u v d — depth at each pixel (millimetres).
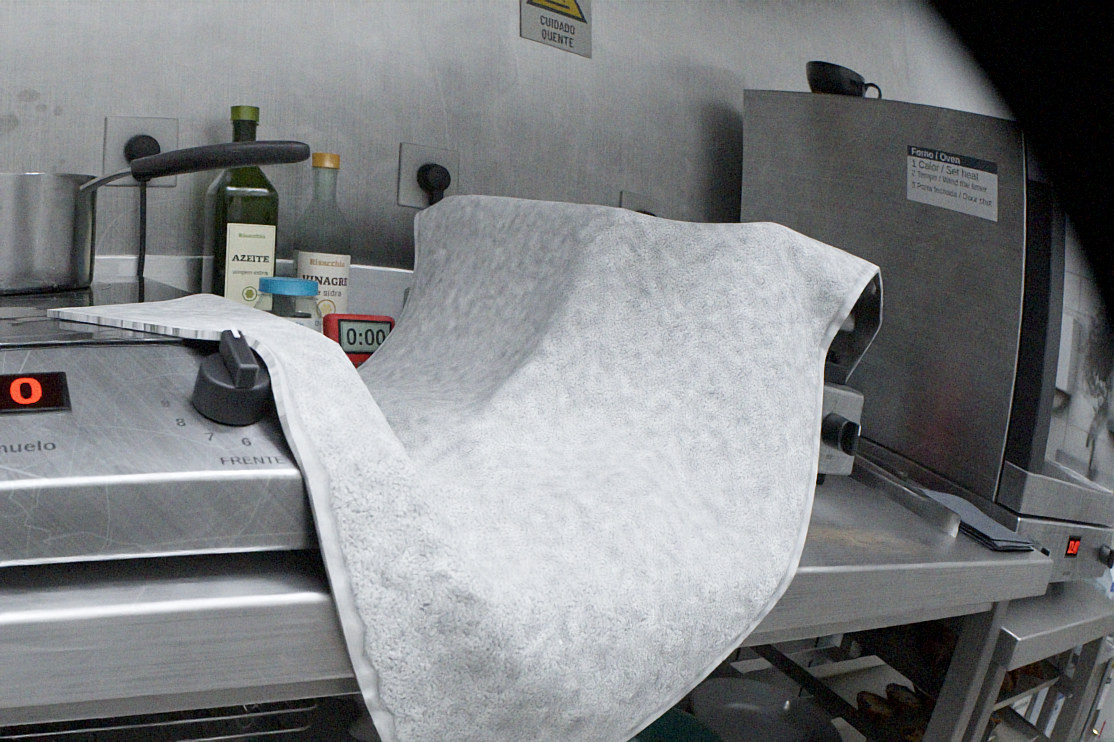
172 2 796
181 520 344
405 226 973
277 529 355
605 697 398
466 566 355
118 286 682
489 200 622
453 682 377
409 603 361
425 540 355
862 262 447
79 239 630
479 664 371
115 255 913
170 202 906
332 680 430
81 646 341
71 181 600
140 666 350
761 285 438
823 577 432
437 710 386
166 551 348
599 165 979
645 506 415
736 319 447
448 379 580
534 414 486
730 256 447
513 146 948
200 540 349
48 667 341
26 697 345
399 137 920
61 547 337
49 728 904
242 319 439
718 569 403
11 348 384
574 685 386
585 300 491
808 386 441
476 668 372
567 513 404
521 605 364
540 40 882
